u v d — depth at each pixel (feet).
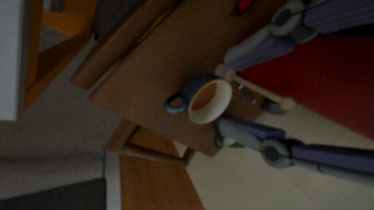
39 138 2.395
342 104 0.320
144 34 0.419
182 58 0.478
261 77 0.506
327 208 0.923
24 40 0.325
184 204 1.673
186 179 1.834
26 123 2.156
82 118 2.574
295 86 0.403
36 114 2.152
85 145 2.977
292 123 1.306
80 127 2.663
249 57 0.213
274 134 0.176
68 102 2.283
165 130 0.681
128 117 0.514
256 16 0.535
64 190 2.141
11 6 0.277
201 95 0.523
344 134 1.069
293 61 0.395
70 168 3.149
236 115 1.016
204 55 0.520
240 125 0.217
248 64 0.249
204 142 1.016
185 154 1.225
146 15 0.396
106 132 3.053
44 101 2.101
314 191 0.996
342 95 0.314
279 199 1.075
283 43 0.174
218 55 0.557
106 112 2.754
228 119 0.259
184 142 0.857
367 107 0.285
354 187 0.908
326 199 0.946
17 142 2.255
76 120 2.538
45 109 2.173
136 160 2.602
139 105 0.506
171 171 2.034
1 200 1.780
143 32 0.419
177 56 0.463
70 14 1.246
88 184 2.353
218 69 0.588
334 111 0.344
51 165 2.846
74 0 1.207
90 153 3.183
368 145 0.972
